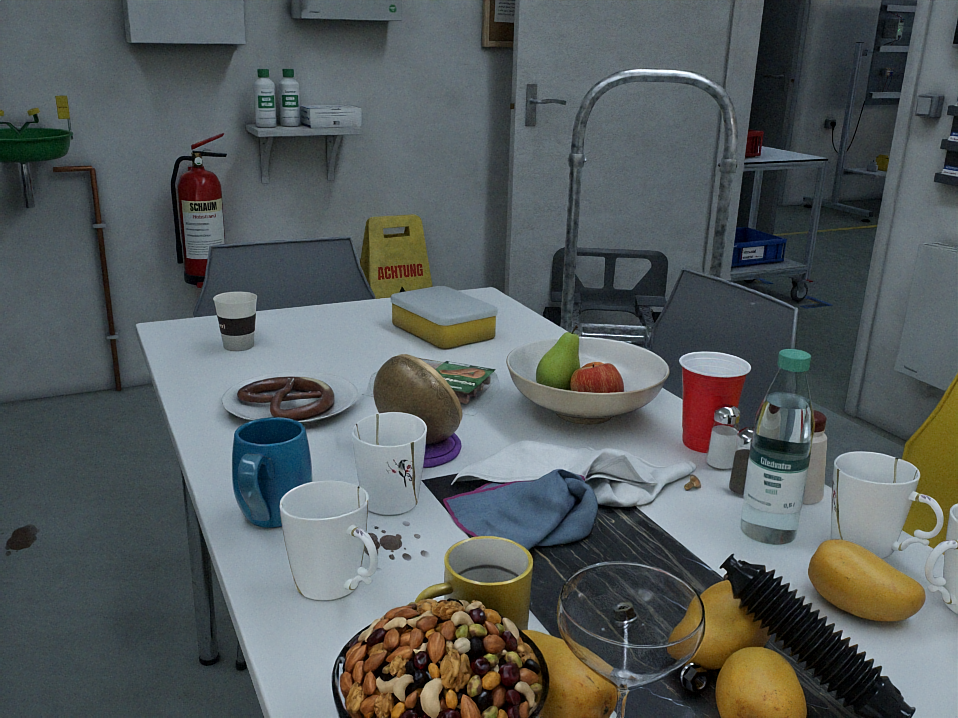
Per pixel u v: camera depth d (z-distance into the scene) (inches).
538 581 37.64
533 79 131.97
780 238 178.72
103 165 121.36
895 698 29.33
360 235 139.59
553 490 40.88
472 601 29.51
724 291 74.50
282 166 131.26
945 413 56.56
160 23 113.28
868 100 262.09
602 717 28.78
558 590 37.07
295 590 36.70
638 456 48.88
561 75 133.53
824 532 41.94
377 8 124.36
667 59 139.72
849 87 259.24
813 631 30.23
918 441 58.25
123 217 124.52
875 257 121.47
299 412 51.00
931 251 109.70
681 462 46.52
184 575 88.12
